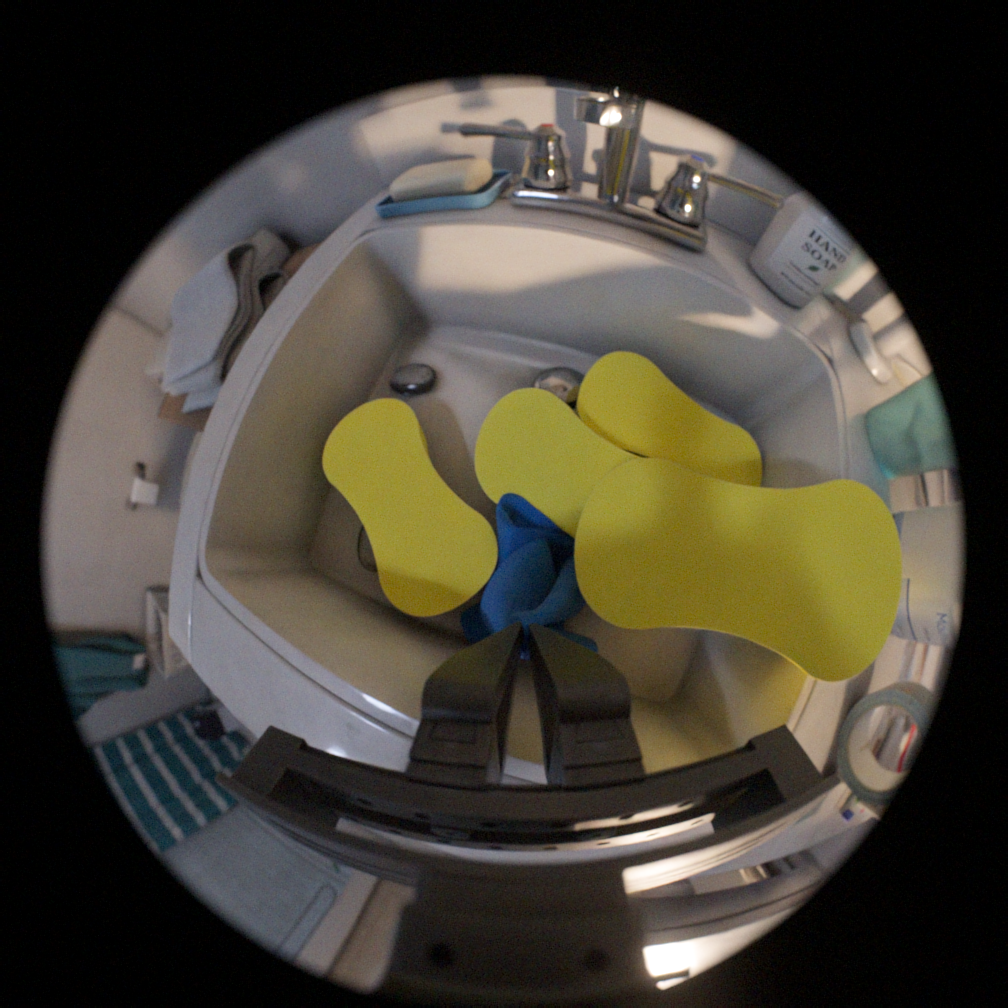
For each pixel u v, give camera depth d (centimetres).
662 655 21.7
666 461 12.2
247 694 11.8
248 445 14.3
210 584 12.5
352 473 19.3
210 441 13.2
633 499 13.1
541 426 17.4
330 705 11.1
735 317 11.7
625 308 16.2
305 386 17.2
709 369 17.8
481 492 24.0
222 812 55.8
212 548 13.5
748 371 15.3
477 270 16.7
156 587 74.1
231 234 15.2
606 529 13.8
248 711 11.8
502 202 12.1
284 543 21.0
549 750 8.2
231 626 12.1
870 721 6.4
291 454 18.7
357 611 19.9
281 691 11.5
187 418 22.1
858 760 5.5
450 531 19.8
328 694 11.2
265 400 14.2
